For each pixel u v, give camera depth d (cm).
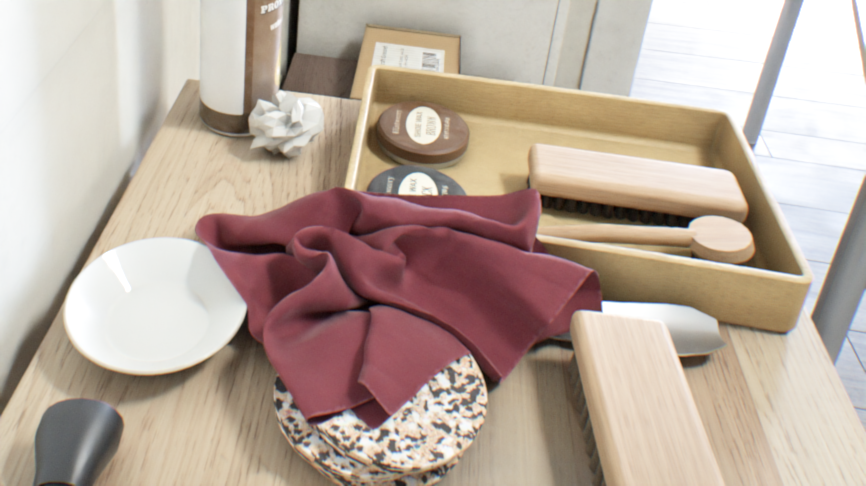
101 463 46.7
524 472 50.1
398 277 57.4
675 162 75.6
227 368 54.7
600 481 49.3
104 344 54.3
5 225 53.3
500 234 57.5
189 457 49.5
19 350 58.0
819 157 222.4
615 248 59.8
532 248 58.5
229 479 48.5
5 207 53.0
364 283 55.5
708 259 61.6
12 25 50.8
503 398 54.2
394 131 73.5
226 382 53.8
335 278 54.5
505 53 156.3
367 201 59.4
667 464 46.2
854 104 245.8
